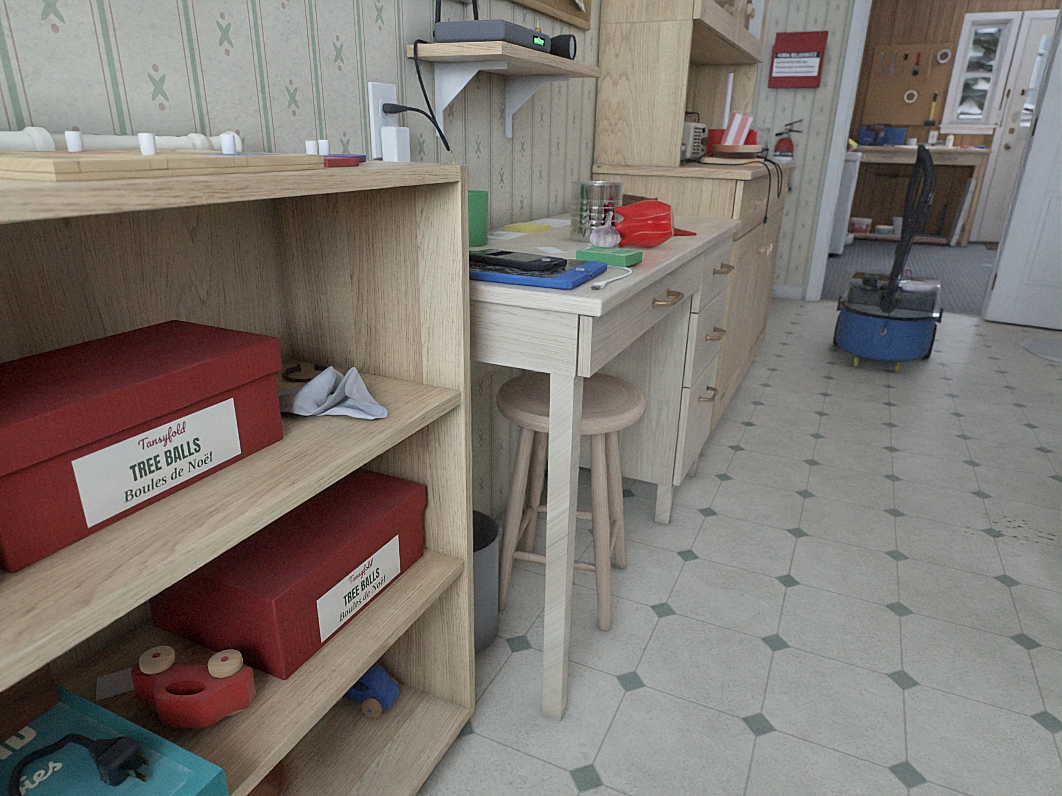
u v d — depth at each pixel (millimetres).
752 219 2117
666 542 1712
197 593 779
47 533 535
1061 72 3435
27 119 657
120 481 583
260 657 776
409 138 1198
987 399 2722
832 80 3912
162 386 599
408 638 1108
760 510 1870
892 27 6872
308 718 726
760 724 1185
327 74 998
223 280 882
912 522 1827
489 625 1336
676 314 1584
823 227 4163
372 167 702
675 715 1199
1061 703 1243
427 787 1058
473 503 1671
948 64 6763
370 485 964
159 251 794
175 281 820
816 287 4288
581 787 1063
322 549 814
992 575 1609
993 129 6796
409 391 899
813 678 1289
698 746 1139
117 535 569
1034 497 1970
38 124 666
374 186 670
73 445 536
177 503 619
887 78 7006
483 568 1272
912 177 3055
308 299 967
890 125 7032
